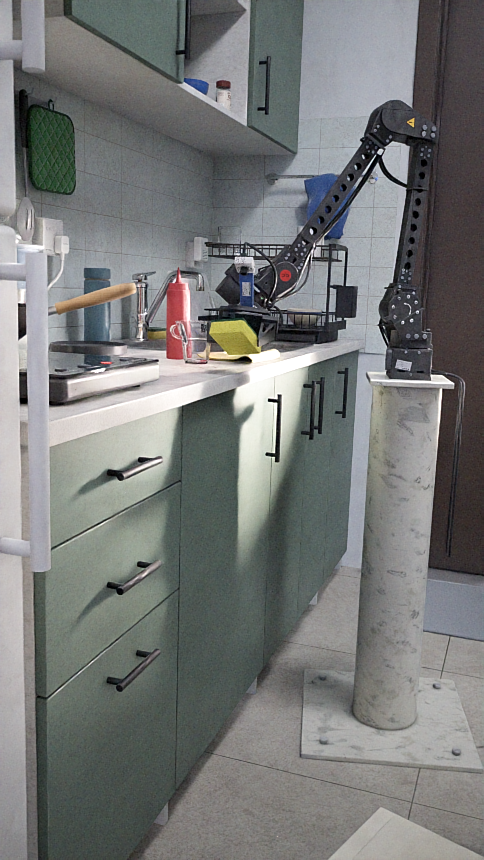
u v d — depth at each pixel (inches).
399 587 69.31
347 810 61.31
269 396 71.54
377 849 38.95
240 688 71.33
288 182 109.24
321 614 98.05
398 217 105.13
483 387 108.63
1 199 32.24
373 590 70.34
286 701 77.16
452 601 103.01
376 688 71.41
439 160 105.91
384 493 68.41
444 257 107.66
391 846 39.19
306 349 86.86
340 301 97.30
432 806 62.13
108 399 45.06
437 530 113.95
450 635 92.96
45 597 39.30
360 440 111.73
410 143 65.58
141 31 63.84
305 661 85.56
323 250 102.92
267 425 71.77
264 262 112.22
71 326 81.10
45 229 73.02
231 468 63.61
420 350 66.46
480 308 107.12
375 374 70.28
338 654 87.46
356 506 113.47
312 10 104.68
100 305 77.81
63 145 73.61
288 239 110.51
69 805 43.50
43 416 32.42
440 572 113.63
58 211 77.00
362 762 67.40
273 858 55.89
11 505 34.82
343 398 97.38
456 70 103.45
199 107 81.35
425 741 70.22
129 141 88.96
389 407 67.09
